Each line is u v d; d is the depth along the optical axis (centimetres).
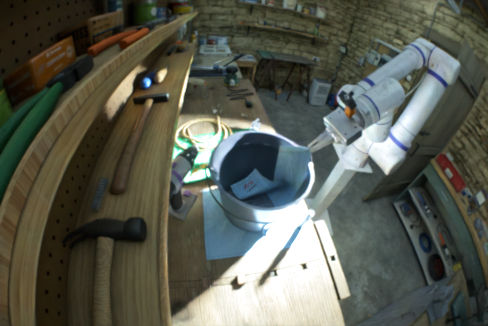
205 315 44.8
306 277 56.1
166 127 36.8
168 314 16.5
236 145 63.9
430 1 83.8
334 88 352.6
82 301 13.8
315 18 242.3
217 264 56.1
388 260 147.6
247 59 255.9
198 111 109.6
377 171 233.4
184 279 51.1
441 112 97.6
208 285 50.0
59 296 11.8
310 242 64.7
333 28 257.5
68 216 18.7
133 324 14.4
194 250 57.9
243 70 309.8
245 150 67.7
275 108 296.8
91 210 22.4
